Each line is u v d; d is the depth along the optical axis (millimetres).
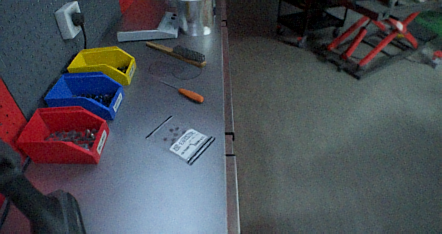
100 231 394
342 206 1450
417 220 1339
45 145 445
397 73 2524
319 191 1532
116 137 549
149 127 570
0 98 420
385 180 1566
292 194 1524
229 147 761
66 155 470
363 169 1639
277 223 1392
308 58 2670
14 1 432
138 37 866
